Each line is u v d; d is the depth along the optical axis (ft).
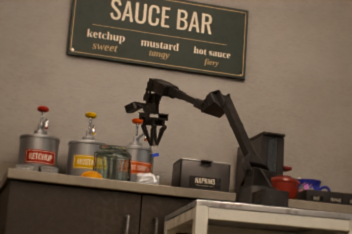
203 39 11.545
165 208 9.133
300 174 11.598
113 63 11.190
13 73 10.808
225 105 8.959
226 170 10.417
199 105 9.079
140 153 10.376
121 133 11.037
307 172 11.632
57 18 11.104
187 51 11.449
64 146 10.804
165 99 11.287
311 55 11.995
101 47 11.137
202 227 7.532
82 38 11.091
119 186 8.974
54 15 11.101
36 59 10.924
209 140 11.341
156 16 11.427
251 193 8.308
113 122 11.036
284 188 9.690
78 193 8.913
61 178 8.826
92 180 8.909
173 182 10.570
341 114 11.942
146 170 10.383
